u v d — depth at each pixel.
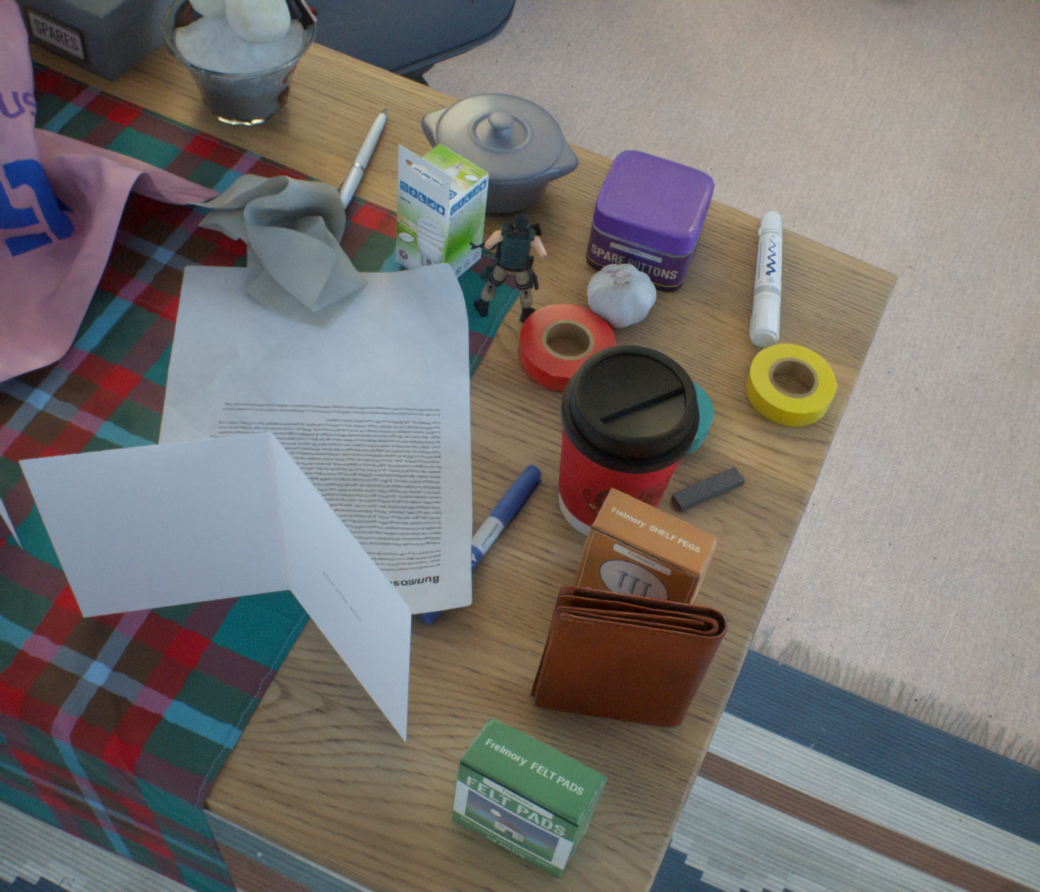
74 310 0.894
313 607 0.807
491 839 0.759
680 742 0.816
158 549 0.757
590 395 0.804
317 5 1.590
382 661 0.737
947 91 2.425
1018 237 2.228
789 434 0.963
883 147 2.307
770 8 2.487
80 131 1.031
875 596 1.784
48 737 0.773
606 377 0.814
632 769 0.802
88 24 1.022
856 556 1.816
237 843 1.470
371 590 0.682
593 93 2.274
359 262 0.995
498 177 0.995
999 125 2.392
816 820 1.587
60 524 0.711
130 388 0.902
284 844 0.758
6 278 0.934
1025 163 2.342
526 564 0.871
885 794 1.619
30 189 0.913
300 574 0.791
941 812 1.616
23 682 0.771
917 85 2.421
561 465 0.861
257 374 0.921
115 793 0.811
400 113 1.094
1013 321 2.114
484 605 0.850
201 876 0.895
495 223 1.039
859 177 2.252
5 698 0.767
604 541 0.787
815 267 1.063
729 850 1.550
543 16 2.374
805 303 1.039
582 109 2.246
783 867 1.548
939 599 1.796
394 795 0.771
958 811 1.619
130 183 0.896
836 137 2.303
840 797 1.608
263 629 0.817
